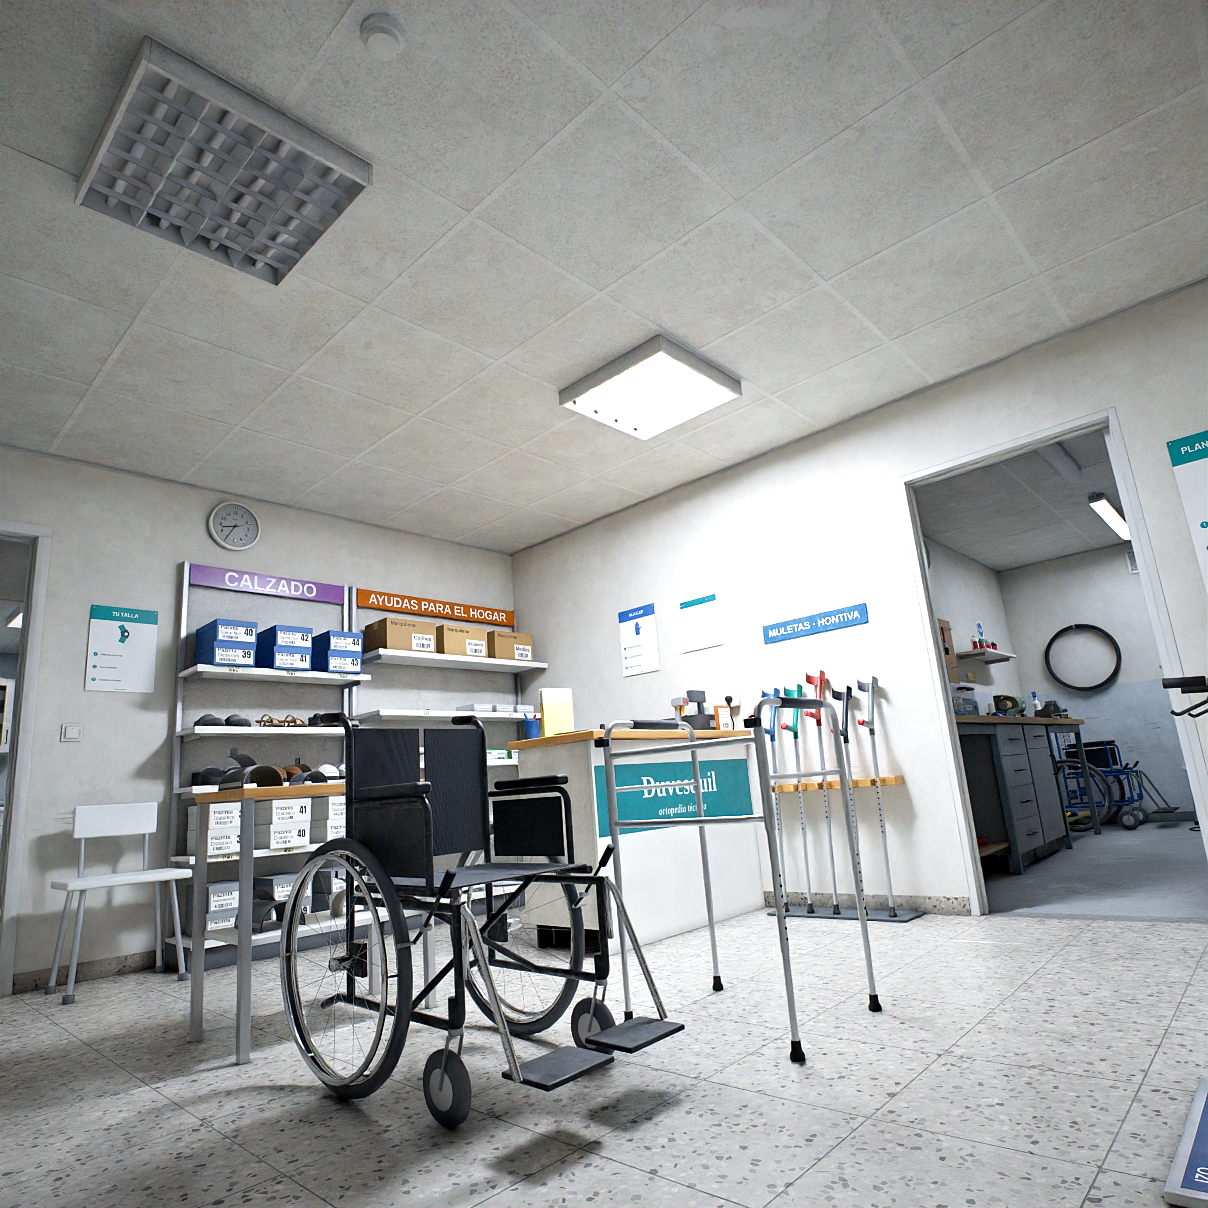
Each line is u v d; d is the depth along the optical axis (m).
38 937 3.218
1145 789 5.938
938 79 2.008
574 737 3.324
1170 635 2.908
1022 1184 1.172
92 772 3.502
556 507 4.890
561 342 3.094
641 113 2.053
